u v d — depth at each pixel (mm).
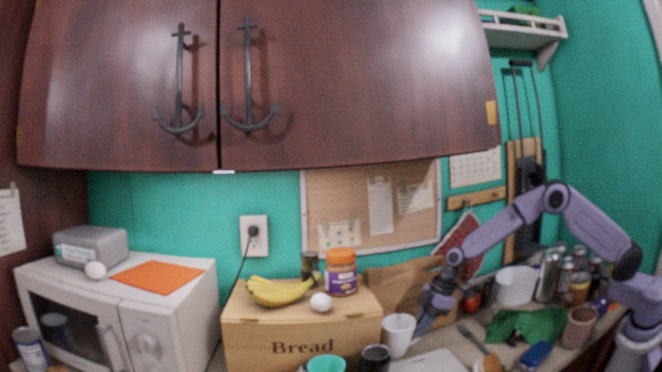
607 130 487
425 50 500
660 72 233
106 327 399
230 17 538
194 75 526
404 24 511
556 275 463
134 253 738
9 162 533
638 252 164
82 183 838
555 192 375
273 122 502
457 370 362
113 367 362
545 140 754
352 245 764
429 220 754
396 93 492
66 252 550
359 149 483
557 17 662
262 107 507
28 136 541
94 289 461
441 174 781
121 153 515
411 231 754
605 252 247
